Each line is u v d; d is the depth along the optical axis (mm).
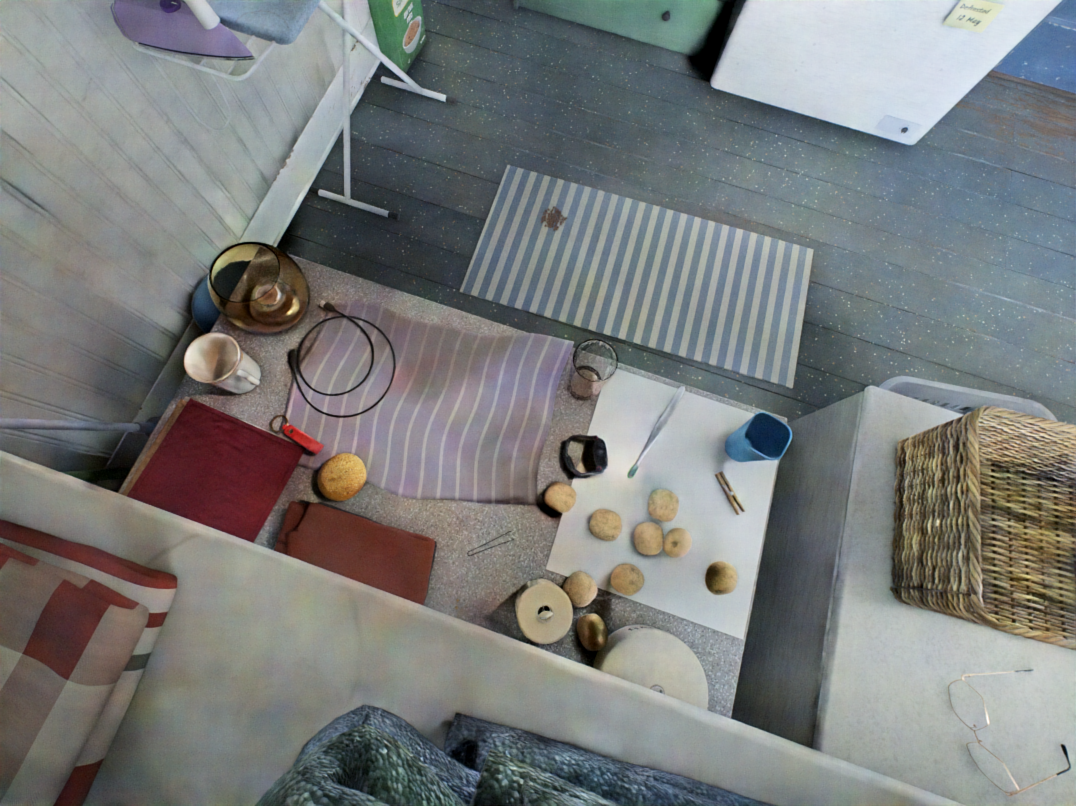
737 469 830
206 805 223
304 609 247
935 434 755
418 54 2243
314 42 1809
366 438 825
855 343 1915
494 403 850
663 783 213
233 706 234
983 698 744
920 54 1825
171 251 1505
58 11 1039
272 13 1121
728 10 2390
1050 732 734
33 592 217
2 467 261
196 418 821
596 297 1922
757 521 807
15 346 1170
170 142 1384
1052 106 2292
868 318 1948
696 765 234
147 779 225
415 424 834
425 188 2044
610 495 810
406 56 2157
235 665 239
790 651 853
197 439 812
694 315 1915
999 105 2282
